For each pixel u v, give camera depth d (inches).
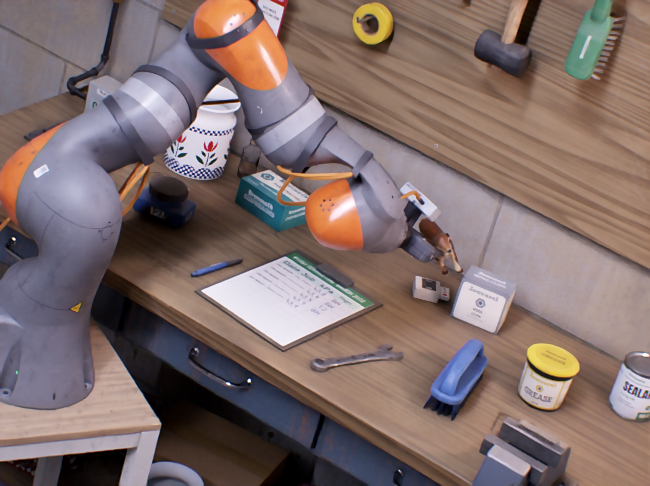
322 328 133.82
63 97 156.72
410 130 144.46
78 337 125.07
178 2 153.40
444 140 143.00
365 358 131.44
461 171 142.97
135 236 138.98
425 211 130.67
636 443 131.15
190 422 154.02
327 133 125.19
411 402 128.40
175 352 135.70
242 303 133.93
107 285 134.54
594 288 140.21
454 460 123.41
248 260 140.15
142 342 137.25
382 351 132.88
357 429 125.51
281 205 144.39
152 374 168.45
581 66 130.81
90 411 126.24
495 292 138.27
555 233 140.69
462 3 138.55
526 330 141.57
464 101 140.97
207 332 130.44
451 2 139.05
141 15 156.80
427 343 136.05
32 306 122.26
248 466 150.60
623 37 132.08
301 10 146.81
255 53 122.27
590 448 129.02
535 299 143.41
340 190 125.77
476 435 126.79
